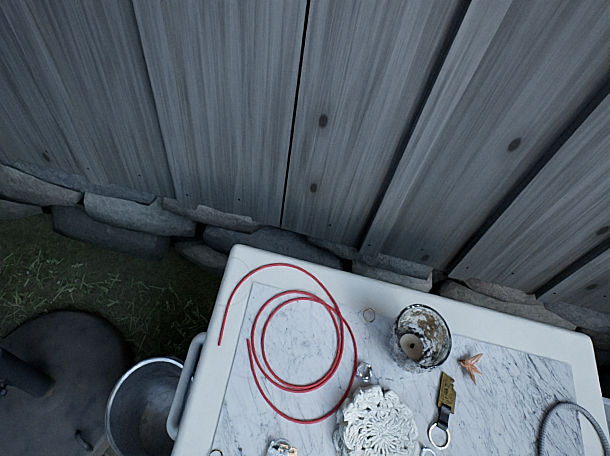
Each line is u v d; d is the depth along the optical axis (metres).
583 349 0.664
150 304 1.383
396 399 0.568
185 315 1.375
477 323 0.663
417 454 0.535
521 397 0.612
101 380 1.206
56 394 1.162
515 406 0.605
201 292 1.424
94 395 1.184
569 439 0.592
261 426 0.552
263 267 0.660
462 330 0.654
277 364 0.593
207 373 0.578
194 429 0.543
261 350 0.599
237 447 0.536
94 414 1.163
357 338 0.625
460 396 0.602
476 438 0.577
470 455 0.566
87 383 1.194
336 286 0.664
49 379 1.144
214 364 0.584
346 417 0.540
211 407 0.558
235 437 0.542
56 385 1.173
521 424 0.594
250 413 0.558
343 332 0.622
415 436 0.547
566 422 0.603
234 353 0.595
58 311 1.295
